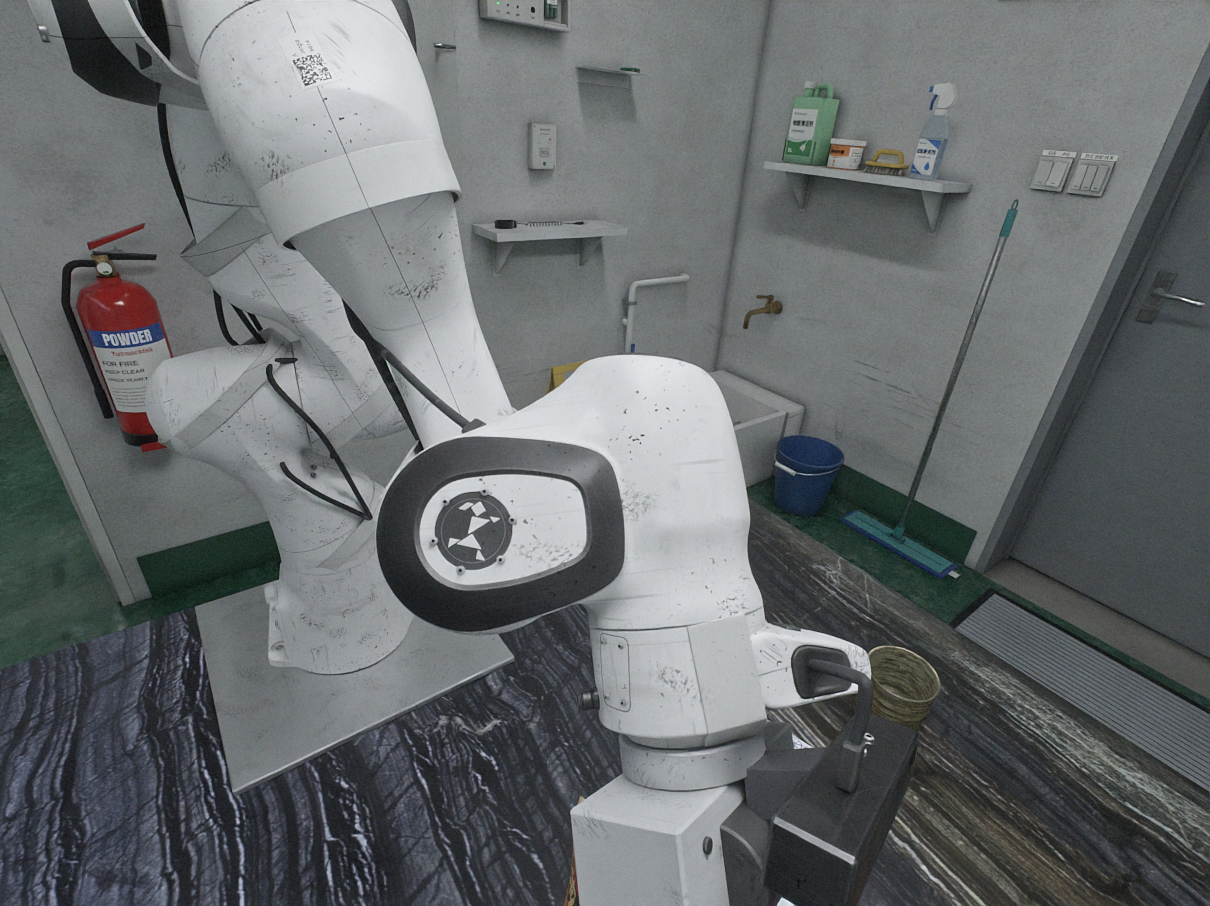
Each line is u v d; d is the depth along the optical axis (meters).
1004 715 0.755
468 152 1.825
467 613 0.254
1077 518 2.078
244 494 1.839
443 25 1.489
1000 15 1.733
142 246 1.449
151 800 0.591
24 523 2.049
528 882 0.552
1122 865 0.605
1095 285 1.718
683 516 0.270
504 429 0.281
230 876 0.539
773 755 0.279
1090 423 1.979
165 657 0.739
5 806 0.576
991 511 2.106
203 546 1.824
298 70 0.272
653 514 0.269
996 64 1.770
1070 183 1.697
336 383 0.582
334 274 0.338
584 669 0.770
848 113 2.147
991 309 1.944
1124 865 0.605
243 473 0.590
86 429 1.531
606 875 0.248
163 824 0.573
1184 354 1.755
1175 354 1.771
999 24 1.740
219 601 0.813
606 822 0.249
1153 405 1.840
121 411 1.445
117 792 0.595
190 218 0.499
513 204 1.982
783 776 0.259
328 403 0.586
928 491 2.270
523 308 2.169
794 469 2.337
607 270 2.328
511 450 0.264
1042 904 0.568
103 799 0.588
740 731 0.265
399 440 2.084
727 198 2.557
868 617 0.892
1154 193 1.573
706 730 0.258
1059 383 1.848
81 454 1.546
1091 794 0.670
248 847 0.561
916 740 0.290
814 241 2.380
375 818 0.592
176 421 0.541
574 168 2.063
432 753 0.655
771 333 2.658
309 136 0.279
